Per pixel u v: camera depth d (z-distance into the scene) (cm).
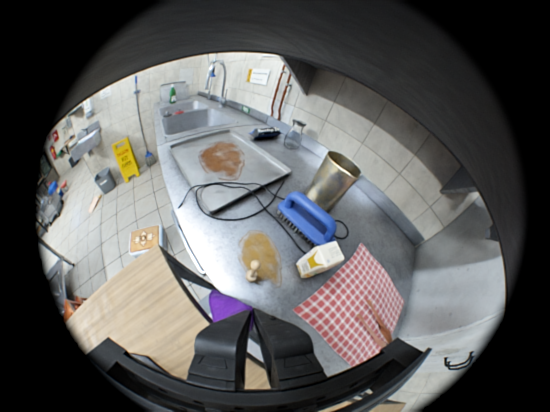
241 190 35.6
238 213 31.3
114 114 50.6
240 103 82.6
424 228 39.4
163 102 86.8
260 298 21.2
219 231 27.1
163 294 14.1
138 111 75.1
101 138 51.0
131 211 92.7
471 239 13.9
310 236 28.5
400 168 40.1
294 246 29.9
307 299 22.9
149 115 95.2
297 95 54.5
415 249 43.5
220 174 37.2
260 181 39.7
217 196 32.2
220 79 84.1
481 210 12.1
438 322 10.4
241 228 29.1
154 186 121.6
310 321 20.0
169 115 60.0
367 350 16.0
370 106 36.7
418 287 27.0
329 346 16.9
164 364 5.9
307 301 22.6
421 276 29.3
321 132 57.7
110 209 79.3
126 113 65.2
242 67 63.2
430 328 11.2
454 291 11.9
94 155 51.5
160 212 107.2
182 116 68.2
